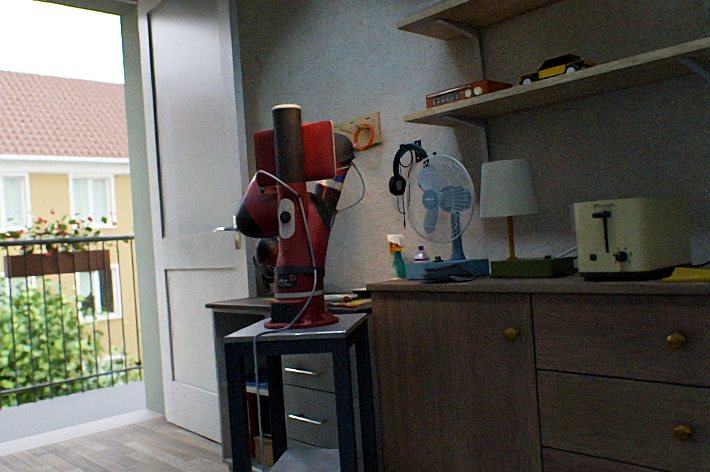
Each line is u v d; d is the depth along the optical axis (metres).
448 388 1.778
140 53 3.826
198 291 3.278
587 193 1.924
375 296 1.967
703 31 1.673
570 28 1.938
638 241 1.426
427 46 2.339
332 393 2.134
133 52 3.892
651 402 1.377
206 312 3.221
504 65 2.110
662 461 1.366
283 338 1.653
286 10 2.919
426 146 2.365
